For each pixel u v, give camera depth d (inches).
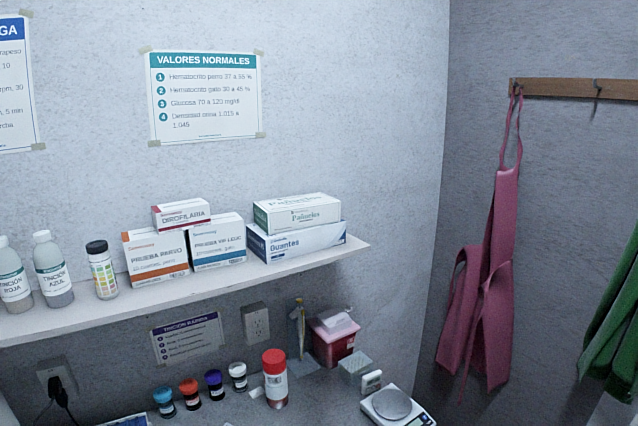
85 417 29.37
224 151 31.86
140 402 32.64
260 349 40.01
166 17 25.89
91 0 22.32
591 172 32.41
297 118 35.30
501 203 39.18
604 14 27.70
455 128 47.42
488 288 38.29
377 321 51.26
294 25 32.42
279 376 33.00
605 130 30.37
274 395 33.61
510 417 44.73
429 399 60.20
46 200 24.13
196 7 26.99
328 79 36.17
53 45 21.72
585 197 33.39
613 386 29.05
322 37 34.47
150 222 29.51
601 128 30.70
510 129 40.14
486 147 43.62
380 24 38.13
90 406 29.51
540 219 38.53
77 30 22.40
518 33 36.47
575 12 30.19
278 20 31.39
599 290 32.95
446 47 45.33
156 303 24.22
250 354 39.36
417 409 32.37
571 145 33.89
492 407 47.60
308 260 31.89
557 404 38.04
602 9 27.73
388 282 50.26
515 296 42.82
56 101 22.92
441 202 51.97
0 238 20.58
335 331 39.39
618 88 28.01
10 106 21.00
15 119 21.43
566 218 35.64
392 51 40.10
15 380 24.80
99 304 23.56
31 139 22.46
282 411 34.04
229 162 32.41
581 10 29.59
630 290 25.22
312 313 43.25
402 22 39.88
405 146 45.22
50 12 20.90
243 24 29.66
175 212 26.98
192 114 29.28
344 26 35.57
